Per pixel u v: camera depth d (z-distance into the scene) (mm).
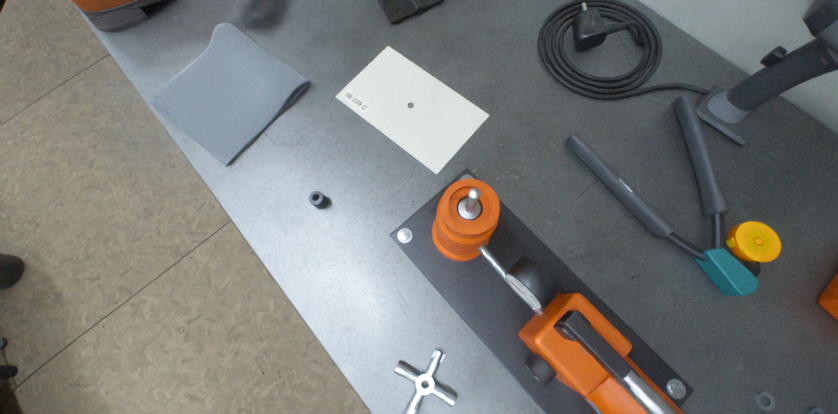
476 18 502
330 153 445
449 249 357
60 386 1196
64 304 1282
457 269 383
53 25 1706
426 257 389
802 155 417
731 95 403
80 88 1581
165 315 1254
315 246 408
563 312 305
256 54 475
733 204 402
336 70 484
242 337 1220
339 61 489
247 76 477
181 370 1195
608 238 397
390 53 487
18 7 1765
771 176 411
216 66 486
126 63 503
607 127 440
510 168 428
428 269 385
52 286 1305
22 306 1286
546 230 402
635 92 446
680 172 417
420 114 454
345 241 409
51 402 1181
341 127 456
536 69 471
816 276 375
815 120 430
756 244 374
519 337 359
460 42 490
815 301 367
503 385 355
